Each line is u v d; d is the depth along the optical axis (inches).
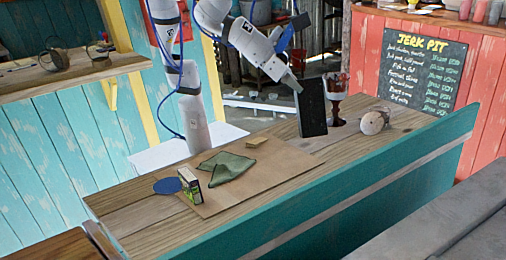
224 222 38.91
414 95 103.86
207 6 38.24
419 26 94.44
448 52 91.73
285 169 45.85
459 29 87.72
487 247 37.56
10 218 84.76
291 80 41.98
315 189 37.02
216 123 68.68
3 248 86.83
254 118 144.71
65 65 74.79
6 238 86.21
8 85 69.99
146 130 94.48
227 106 154.21
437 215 39.87
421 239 37.17
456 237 37.84
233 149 50.04
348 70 118.65
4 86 69.66
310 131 44.84
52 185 86.92
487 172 45.68
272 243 36.85
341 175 38.56
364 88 115.81
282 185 43.62
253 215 33.57
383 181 44.17
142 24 82.67
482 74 88.59
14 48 116.98
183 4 82.23
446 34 90.51
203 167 46.76
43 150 82.36
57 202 89.42
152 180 45.35
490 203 41.11
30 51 119.78
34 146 80.93
